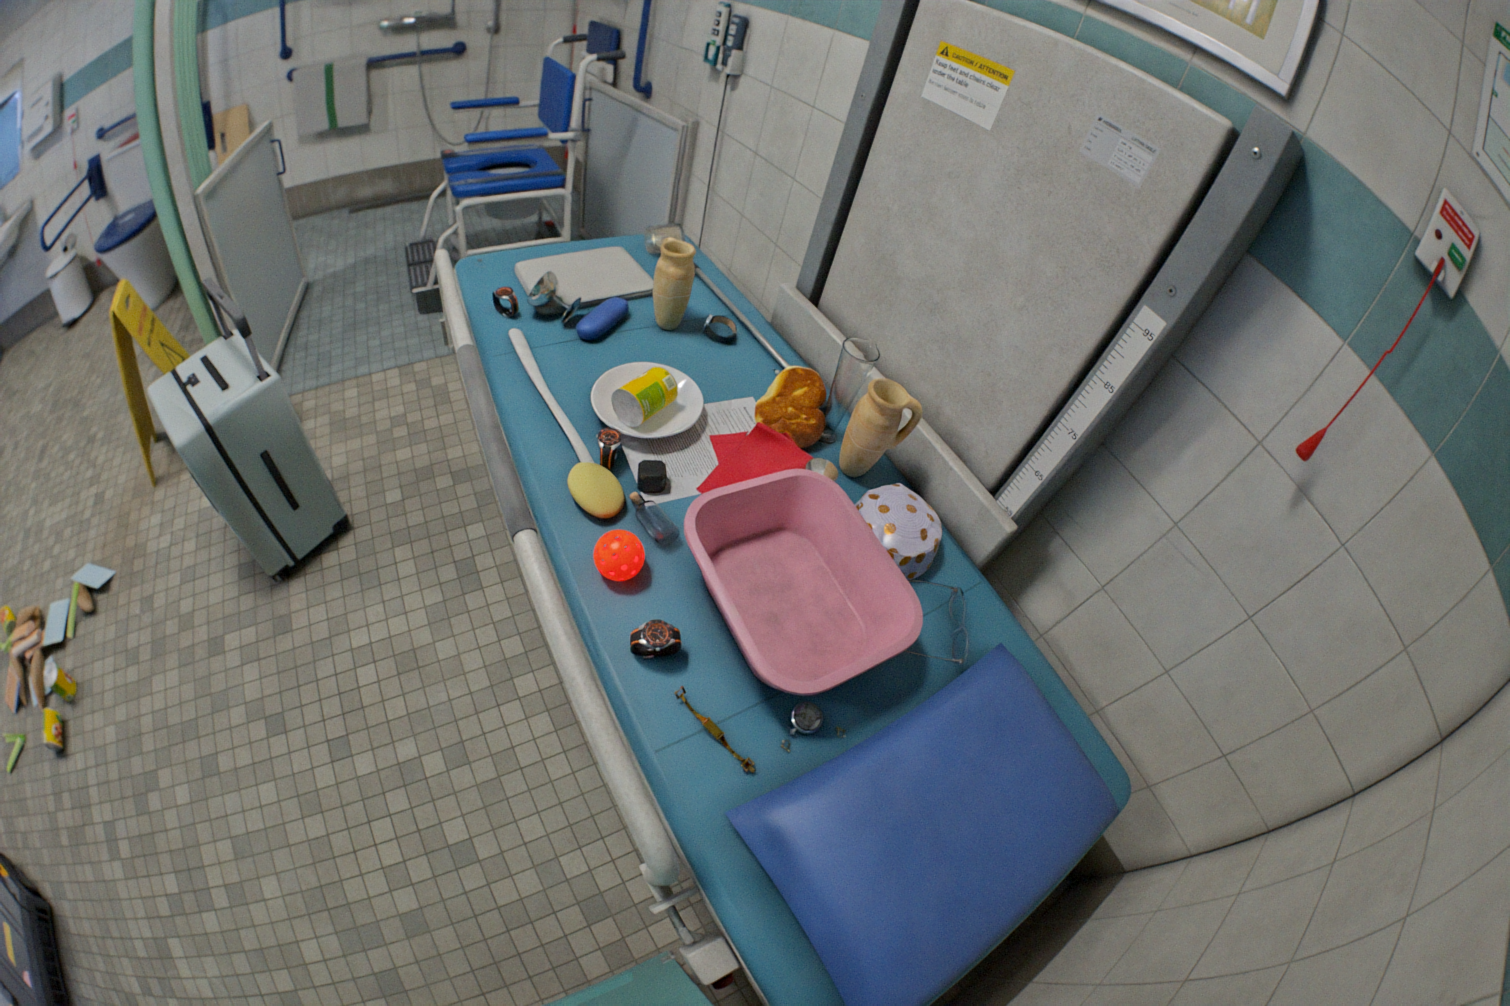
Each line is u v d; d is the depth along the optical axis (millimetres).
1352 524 500
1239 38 404
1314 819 542
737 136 1486
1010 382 874
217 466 868
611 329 1191
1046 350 795
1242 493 655
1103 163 607
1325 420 514
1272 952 368
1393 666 441
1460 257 229
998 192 771
